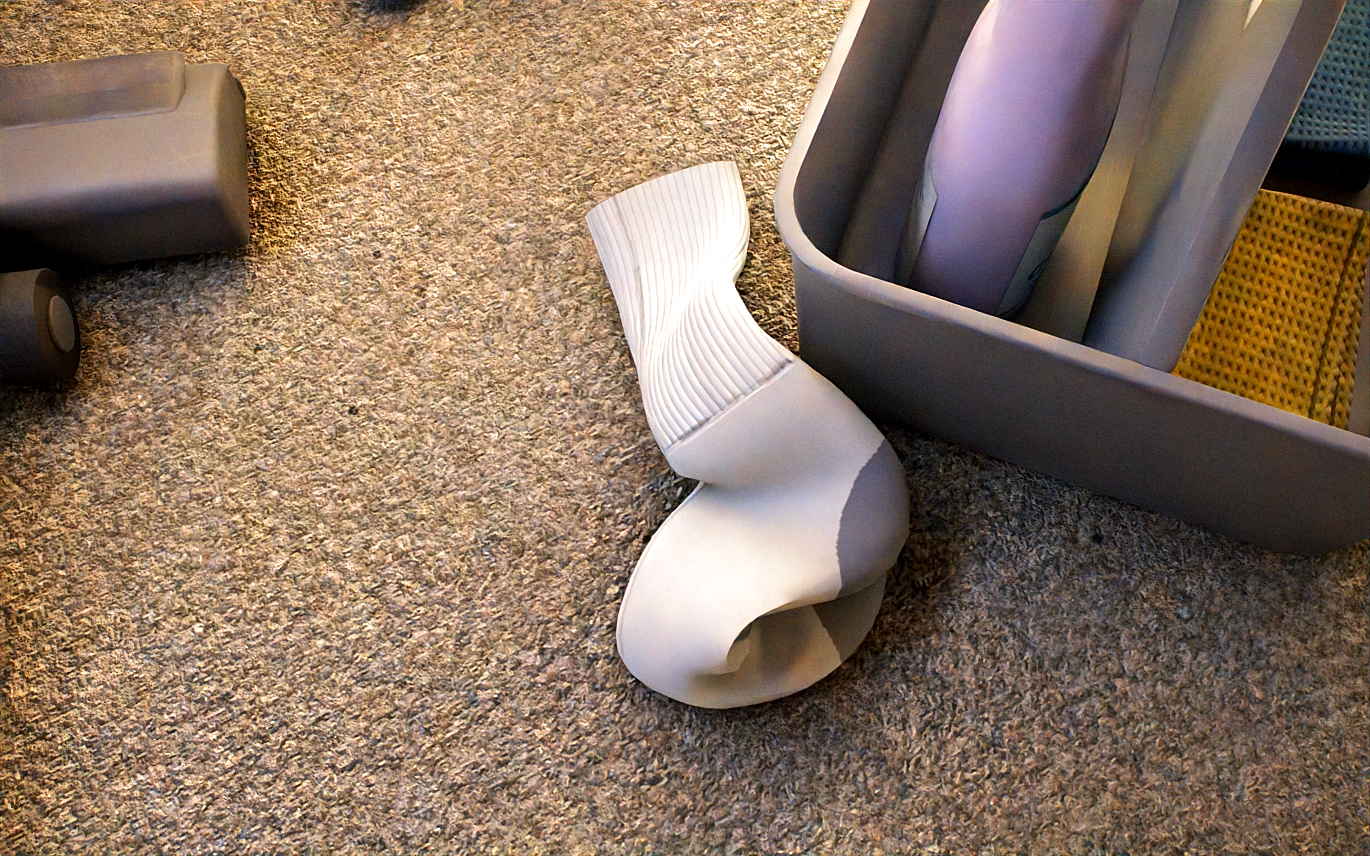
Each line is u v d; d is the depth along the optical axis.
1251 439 0.415
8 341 0.478
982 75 0.422
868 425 0.459
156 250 0.524
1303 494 0.439
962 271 0.475
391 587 0.483
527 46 0.590
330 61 0.583
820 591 0.439
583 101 0.578
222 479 0.499
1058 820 0.456
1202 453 0.438
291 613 0.478
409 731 0.461
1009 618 0.485
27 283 0.483
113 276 0.534
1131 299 0.446
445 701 0.466
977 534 0.499
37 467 0.498
